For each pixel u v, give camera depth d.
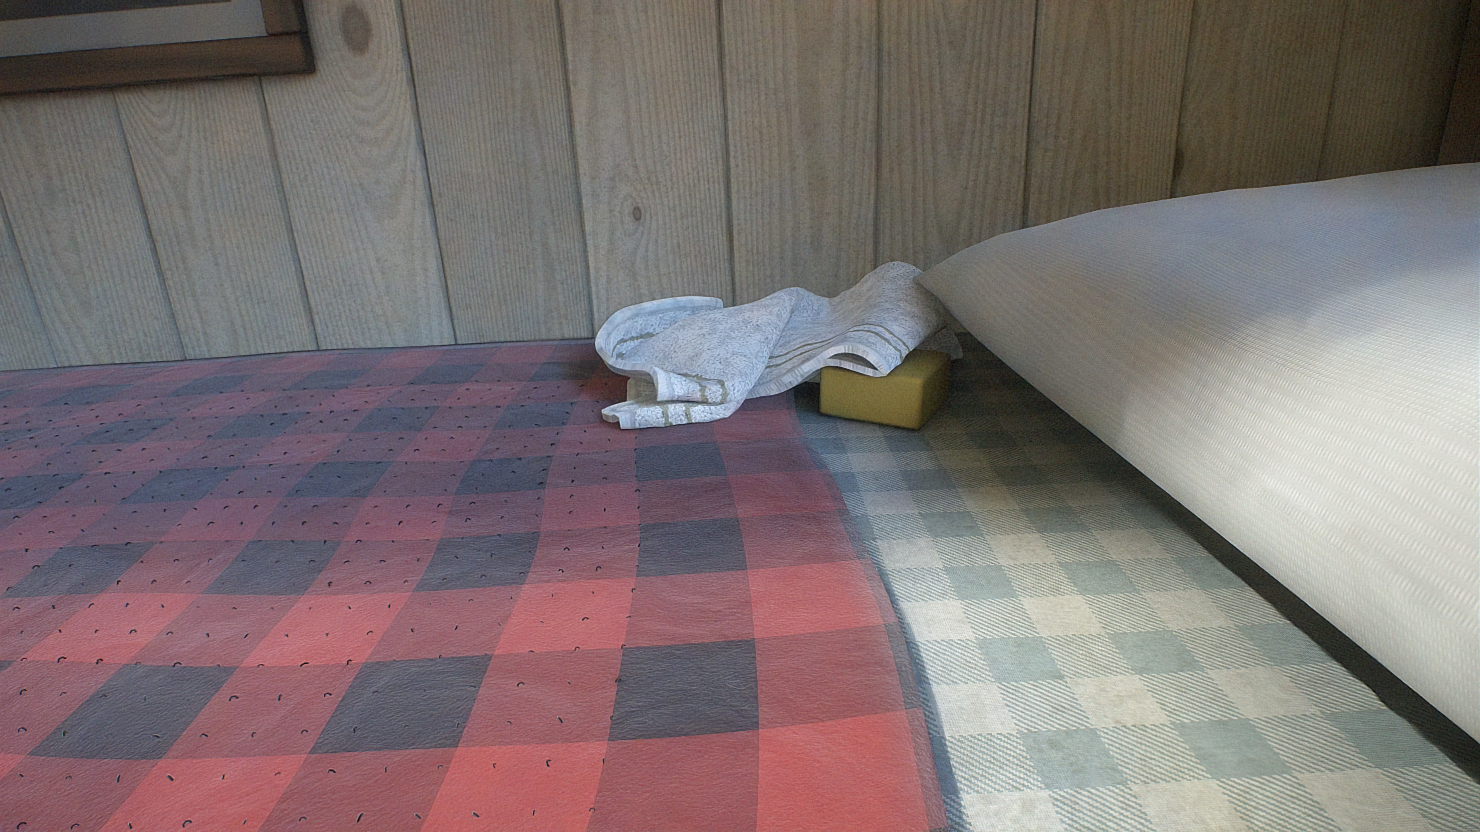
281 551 0.341
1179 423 0.271
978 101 0.710
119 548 0.349
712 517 0.349
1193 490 0.274
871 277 0.571
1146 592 0.297
